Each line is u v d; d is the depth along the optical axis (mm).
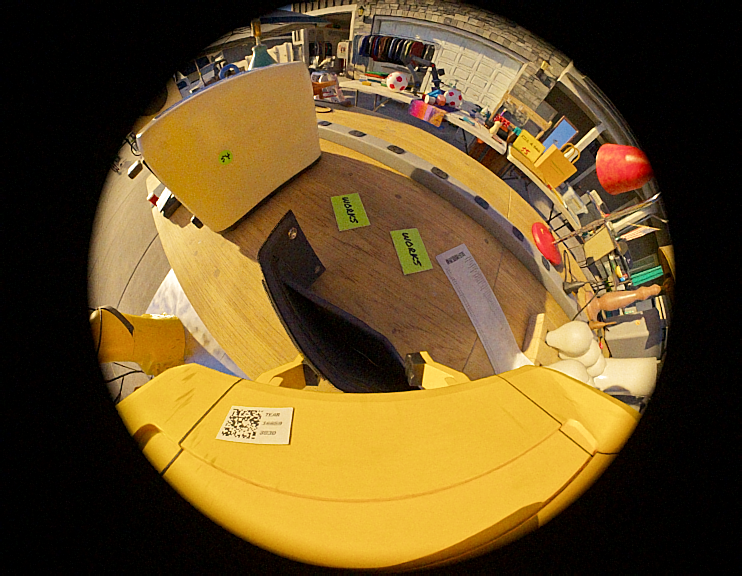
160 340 163
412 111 961
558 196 871
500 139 962
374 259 220
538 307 254
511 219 320
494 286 245
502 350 210
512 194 369
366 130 336
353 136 262
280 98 107
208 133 73
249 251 191
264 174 175
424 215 261
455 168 339
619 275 1094
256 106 94
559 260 301
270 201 221
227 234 192
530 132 3010
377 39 1576
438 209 273
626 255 1304
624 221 1592
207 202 127
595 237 1235
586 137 1272
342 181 256
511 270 265
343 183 255
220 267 176
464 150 2107
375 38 1559
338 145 294
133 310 553
